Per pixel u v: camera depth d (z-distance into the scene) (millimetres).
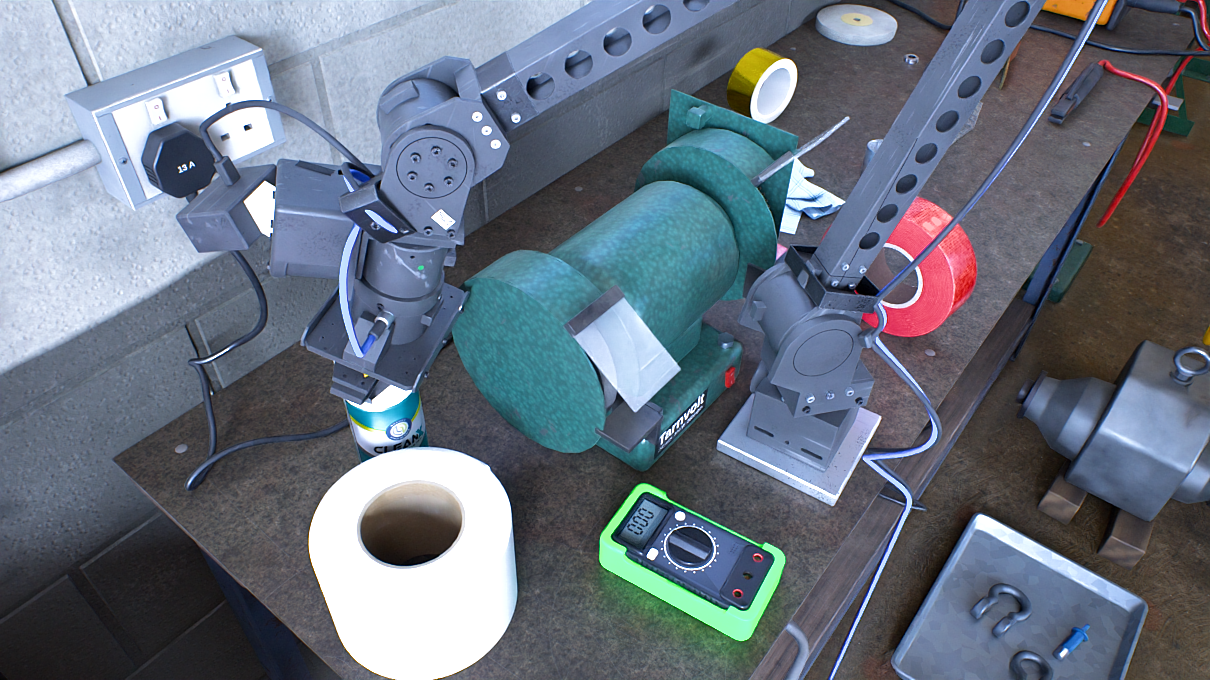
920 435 1857
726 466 837
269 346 922
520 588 733
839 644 1666
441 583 616
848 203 684
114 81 663
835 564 1614
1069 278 2460
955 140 1313
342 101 855
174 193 685
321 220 533
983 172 1253
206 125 578
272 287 889
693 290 766
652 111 1337
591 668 683
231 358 888
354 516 656
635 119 1307
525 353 701
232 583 964
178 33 695
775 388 804
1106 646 1673
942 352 966
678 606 718
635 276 722
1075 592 1759
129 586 917
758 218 821
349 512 659
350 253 534
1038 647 1668
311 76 813
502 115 529
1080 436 1791
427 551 748
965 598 1743
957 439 2063
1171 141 3164
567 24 522
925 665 1635
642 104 1304
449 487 679
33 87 627
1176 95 3143
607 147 1278
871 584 909
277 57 776
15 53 608
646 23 543
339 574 619
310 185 546
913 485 1756
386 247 565
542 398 723
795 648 1488
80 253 711
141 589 932
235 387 898
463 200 540
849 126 1344
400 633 618
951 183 1228
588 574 745
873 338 704
